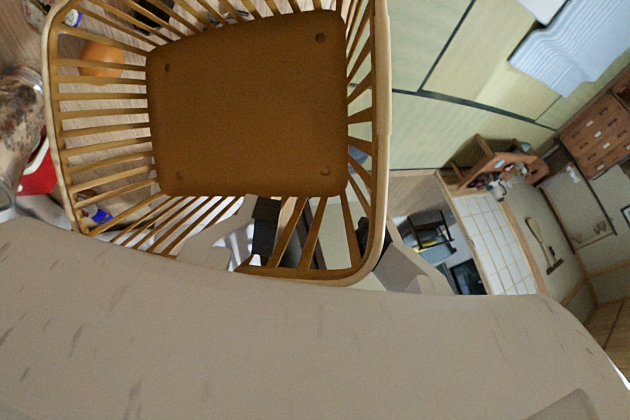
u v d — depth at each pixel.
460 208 2.225
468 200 2.320
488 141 2.065
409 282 0.082
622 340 1.128
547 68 1.189
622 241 1.760
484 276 1.873
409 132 1.687
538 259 2.134
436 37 0.979
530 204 2.600
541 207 2.664
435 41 1.001
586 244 2.137
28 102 0.124
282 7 0.195
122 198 0.384
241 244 0.077
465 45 1.035
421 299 0.055
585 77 1.237
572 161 2.156
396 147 1.831
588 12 0.655
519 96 1.496
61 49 0.138
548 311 0.060
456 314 0.052
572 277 2.174
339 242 1.681
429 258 3.937
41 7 0.089
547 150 2.668
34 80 0.135
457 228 4.798
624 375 0.805
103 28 0.145
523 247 2.157
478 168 1.906
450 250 3.513
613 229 1.772
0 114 0.097
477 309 0.055
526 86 1.393
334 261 1.602
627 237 1.697
